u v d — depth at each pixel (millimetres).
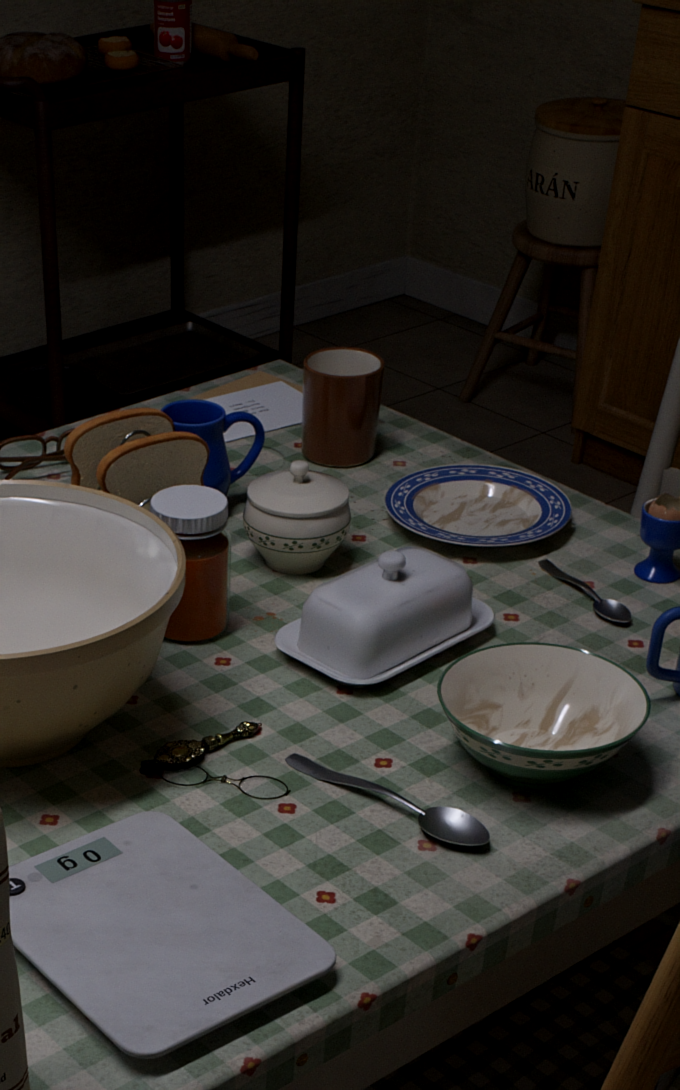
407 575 1349
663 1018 1019
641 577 1467
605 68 3508
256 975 1039
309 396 1616
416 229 4123
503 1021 1424
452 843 1174
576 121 3252
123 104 2930
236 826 1191
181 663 1365
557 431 3576
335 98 3779
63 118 2872
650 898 1340
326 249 4009
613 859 1160
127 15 3345
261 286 3947
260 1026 1030
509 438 3550
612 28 3454
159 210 3650
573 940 1296
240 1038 1022
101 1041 1021
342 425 1617
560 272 3652
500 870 1149
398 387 3770
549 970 1298
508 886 1136
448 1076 1373
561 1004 1439
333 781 1226
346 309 4137
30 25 3230
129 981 1036
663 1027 1023
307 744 1272
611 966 1477
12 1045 916
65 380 3455
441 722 1294
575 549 1514
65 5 3252
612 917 1316
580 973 1471
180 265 3659
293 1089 1152
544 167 3322
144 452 1404
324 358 1641
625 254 3107
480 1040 1408
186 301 3834
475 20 3717
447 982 1103
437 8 3785
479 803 1210
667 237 3020
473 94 3808
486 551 1512
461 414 3650
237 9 3494
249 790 1225
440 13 3784
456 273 4068
